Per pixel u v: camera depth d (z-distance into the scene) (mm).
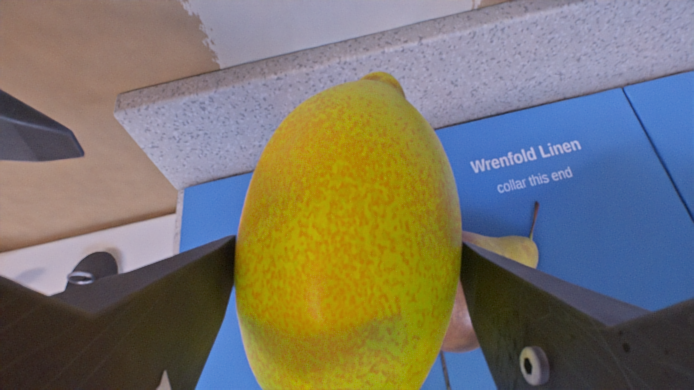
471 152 336
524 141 334
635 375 54
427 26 282
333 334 85
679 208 295
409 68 295
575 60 318
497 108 351
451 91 323
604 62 326
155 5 244
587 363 63
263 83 283
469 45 287
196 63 283
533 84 333
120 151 343
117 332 63
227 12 256
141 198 403
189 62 281
